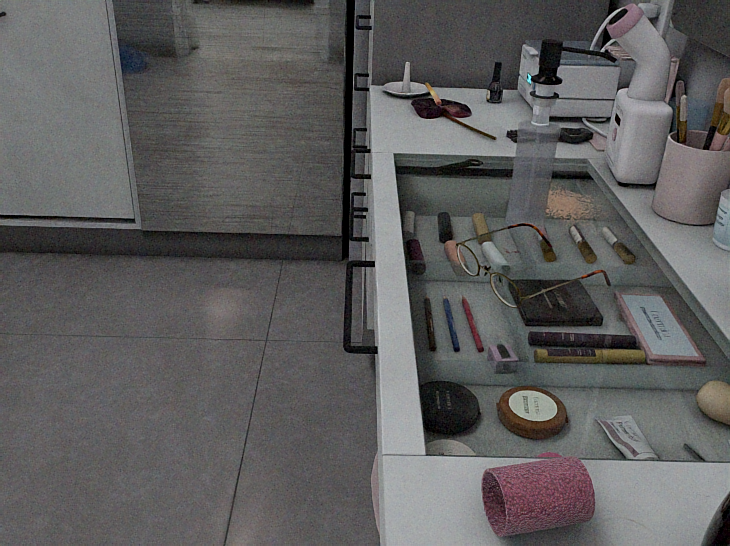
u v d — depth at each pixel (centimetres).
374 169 108.1
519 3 145.0
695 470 54.9
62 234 239.0
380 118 130.6
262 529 144.2
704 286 80.0
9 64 212.4
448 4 145.0
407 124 128.0
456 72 151.5
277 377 187.3
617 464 55.2
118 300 217.6
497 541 48.4
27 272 230.5
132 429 168.3
